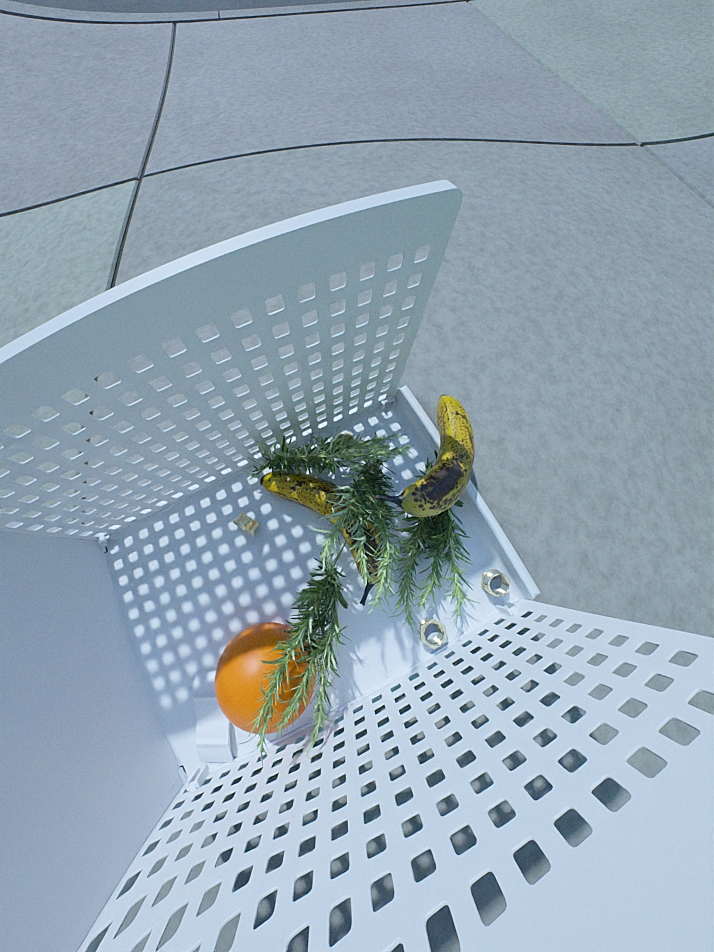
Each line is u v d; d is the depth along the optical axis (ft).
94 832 0.485
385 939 0.258
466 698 0.612
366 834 0.386
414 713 0.656
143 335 0.427
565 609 0.723
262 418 0.834
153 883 0.444
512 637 0.748
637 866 0.227
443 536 0.926
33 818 0.424
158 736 0.784
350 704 0.846
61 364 0.388
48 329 0.346
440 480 0.804
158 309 0.403
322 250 0.449
